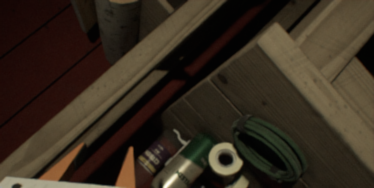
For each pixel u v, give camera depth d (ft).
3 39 2.517
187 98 1.502
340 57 0.946
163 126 2.437
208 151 1.611
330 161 0.944
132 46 2.223
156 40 1.461
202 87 1.260
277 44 0.788
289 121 0.948
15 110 2.484
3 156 2.428
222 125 1.417
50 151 1.295
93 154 2.598
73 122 1.330
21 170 1.260
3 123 2.457
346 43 0.957
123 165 0.851
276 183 1.456
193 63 2.907
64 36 2.639
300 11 2.903
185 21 1.508
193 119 1.688
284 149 1.012
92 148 2.601
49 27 2.616
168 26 1.483
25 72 2.532
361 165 0.839
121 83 1.399
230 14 2.759
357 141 0.818
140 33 1.995
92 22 2.392
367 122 0.978
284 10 2.860
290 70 0.790
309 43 0.923
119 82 1.397
